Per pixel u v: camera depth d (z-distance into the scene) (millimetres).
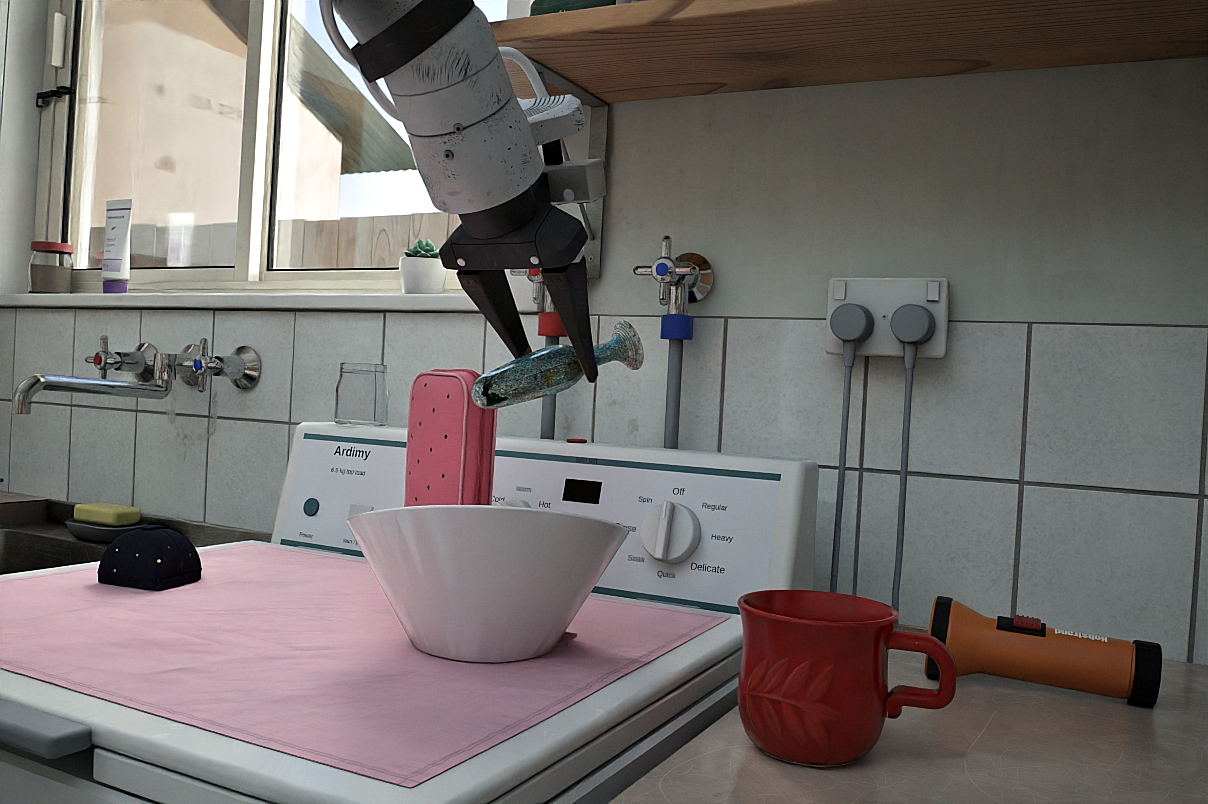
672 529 932
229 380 1421
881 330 996
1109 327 929
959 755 631
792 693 590
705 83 1063
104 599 792
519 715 571
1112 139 934
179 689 581
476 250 668
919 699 603
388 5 577
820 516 1047
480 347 1235
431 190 630
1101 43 876
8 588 809
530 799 509
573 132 666
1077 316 946
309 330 1356
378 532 648
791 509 907
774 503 914
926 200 1009
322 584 900
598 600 895
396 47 565
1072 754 640
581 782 560
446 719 558
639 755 618
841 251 1047
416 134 604
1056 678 766
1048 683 773
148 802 500
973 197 989
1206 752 652
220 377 1429
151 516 1469
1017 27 853
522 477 1031
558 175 690
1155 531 909
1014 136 973
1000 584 968
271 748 499
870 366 1026
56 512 1566
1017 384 964
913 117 1016
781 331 1068
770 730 599
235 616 764
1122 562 921
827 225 1054
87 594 806
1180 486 901
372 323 1309
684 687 690
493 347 1226
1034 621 783
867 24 868
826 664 587
